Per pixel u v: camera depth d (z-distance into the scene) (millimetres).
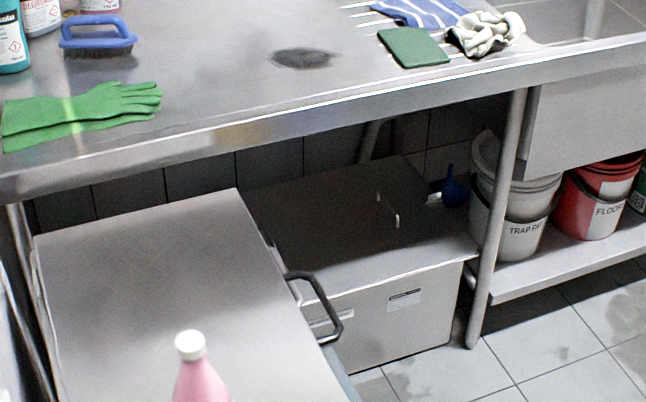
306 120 1508
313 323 1973
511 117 1762
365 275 1959
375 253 2017
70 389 1106
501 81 1633
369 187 2211
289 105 1505
